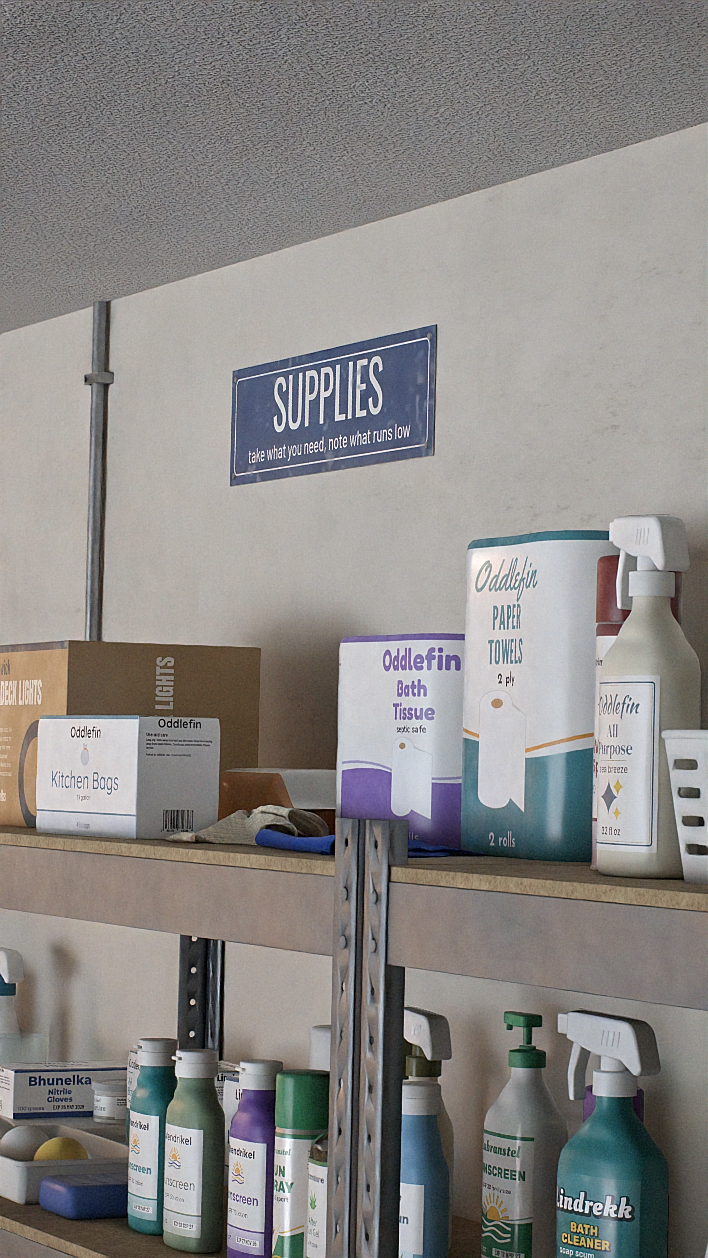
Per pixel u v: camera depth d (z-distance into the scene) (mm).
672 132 2926
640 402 2957
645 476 2945
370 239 3458
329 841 2654
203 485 3821
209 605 3792
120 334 4068
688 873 2213
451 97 2794
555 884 2206
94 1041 4050
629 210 2988
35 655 3370
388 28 2536
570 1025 2439
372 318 3446
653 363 2940
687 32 2526
